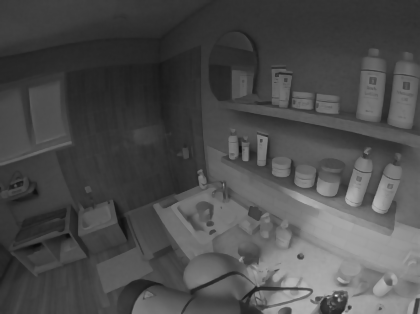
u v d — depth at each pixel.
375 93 0.451
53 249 0.627
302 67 0.738
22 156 0.589
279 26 0.757
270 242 0.909
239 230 0.990
